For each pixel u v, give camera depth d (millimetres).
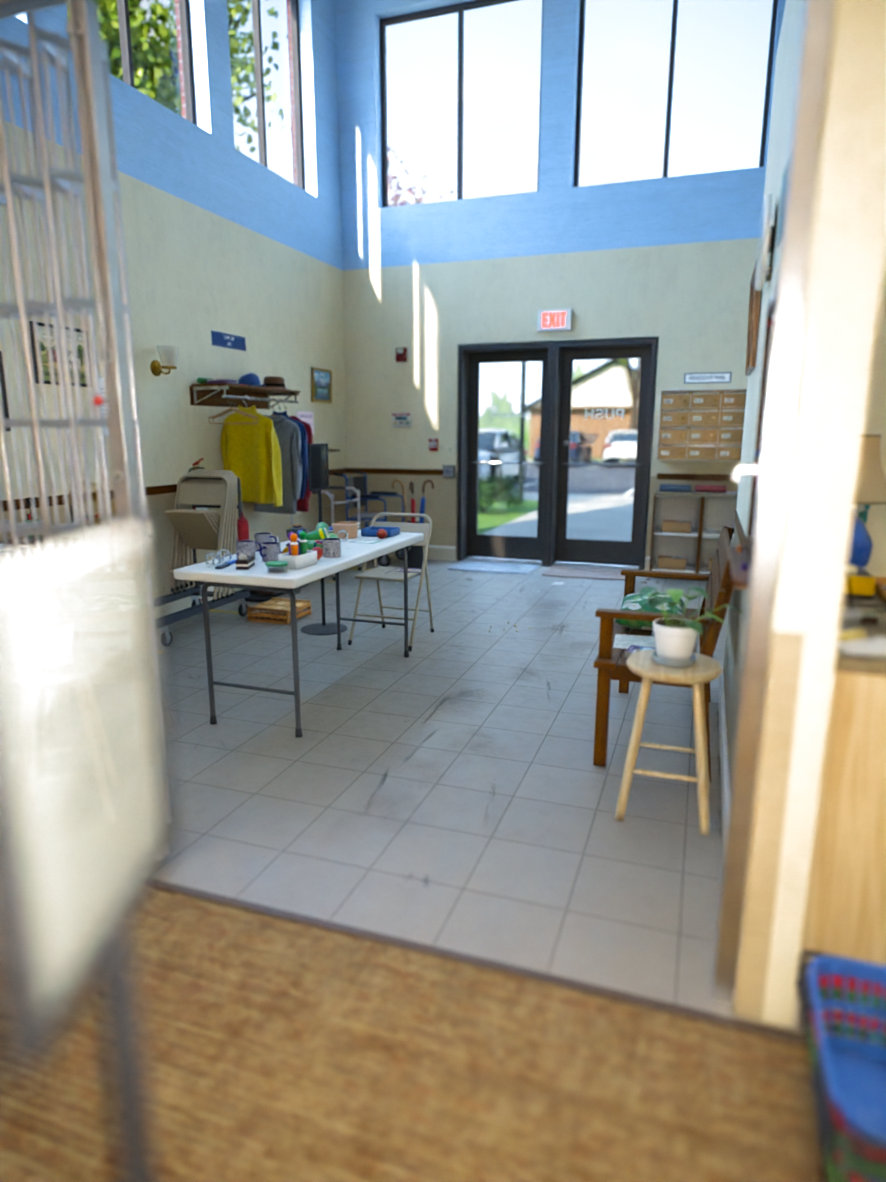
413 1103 1498
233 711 3608
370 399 7843
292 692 3268
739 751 1633
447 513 7816
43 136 1932
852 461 1421
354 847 2424
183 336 5449
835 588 1475
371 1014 1728
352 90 7254
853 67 1297
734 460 6512
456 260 7253
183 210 5351
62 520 4541
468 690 3904
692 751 2718
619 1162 1377
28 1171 1360
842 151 1327
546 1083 1544
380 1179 1346
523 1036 1665
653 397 6897
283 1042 1648
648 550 7206
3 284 4051
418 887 2211
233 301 5979
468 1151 1398
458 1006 1752
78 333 4533
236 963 1893
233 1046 1637
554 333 7086
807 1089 1531
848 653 1651
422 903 2135
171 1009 1742
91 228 1901
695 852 2396
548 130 6744
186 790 2810
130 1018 571
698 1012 1729
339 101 7317
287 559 3222
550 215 6885
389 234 7420
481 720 3496
